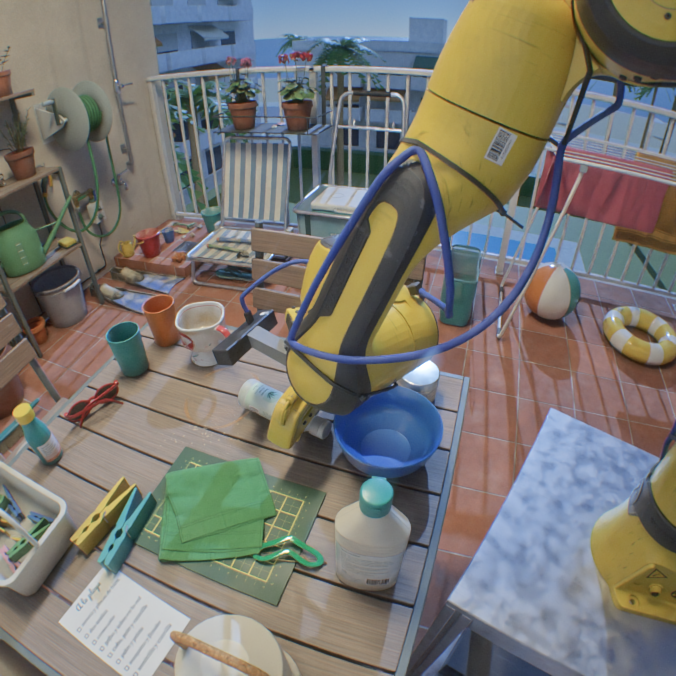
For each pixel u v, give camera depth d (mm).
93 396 713
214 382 785
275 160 2425
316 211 2113
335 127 2183
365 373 398
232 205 2591
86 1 1838
